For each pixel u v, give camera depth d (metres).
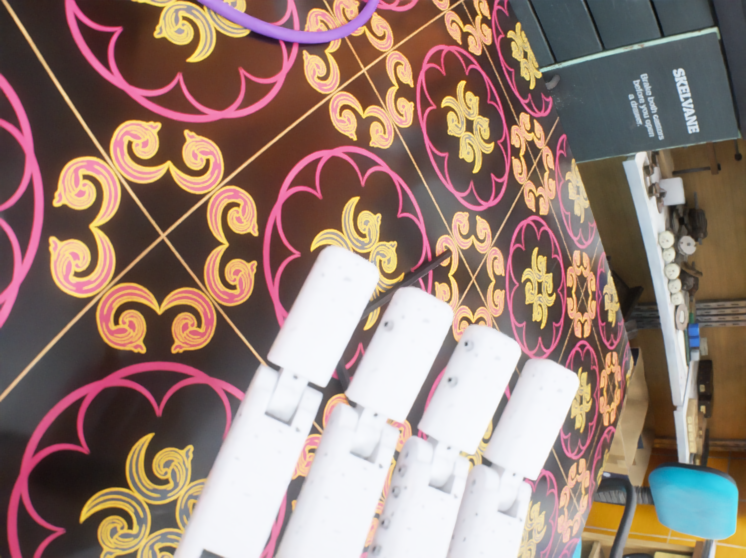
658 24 0.521
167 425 0.153
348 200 0.218
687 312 1.174
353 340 0.216
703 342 1.468
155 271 0.154
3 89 0.118
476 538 0.109
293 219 0.196
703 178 1.222
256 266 0.183
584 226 0.433
